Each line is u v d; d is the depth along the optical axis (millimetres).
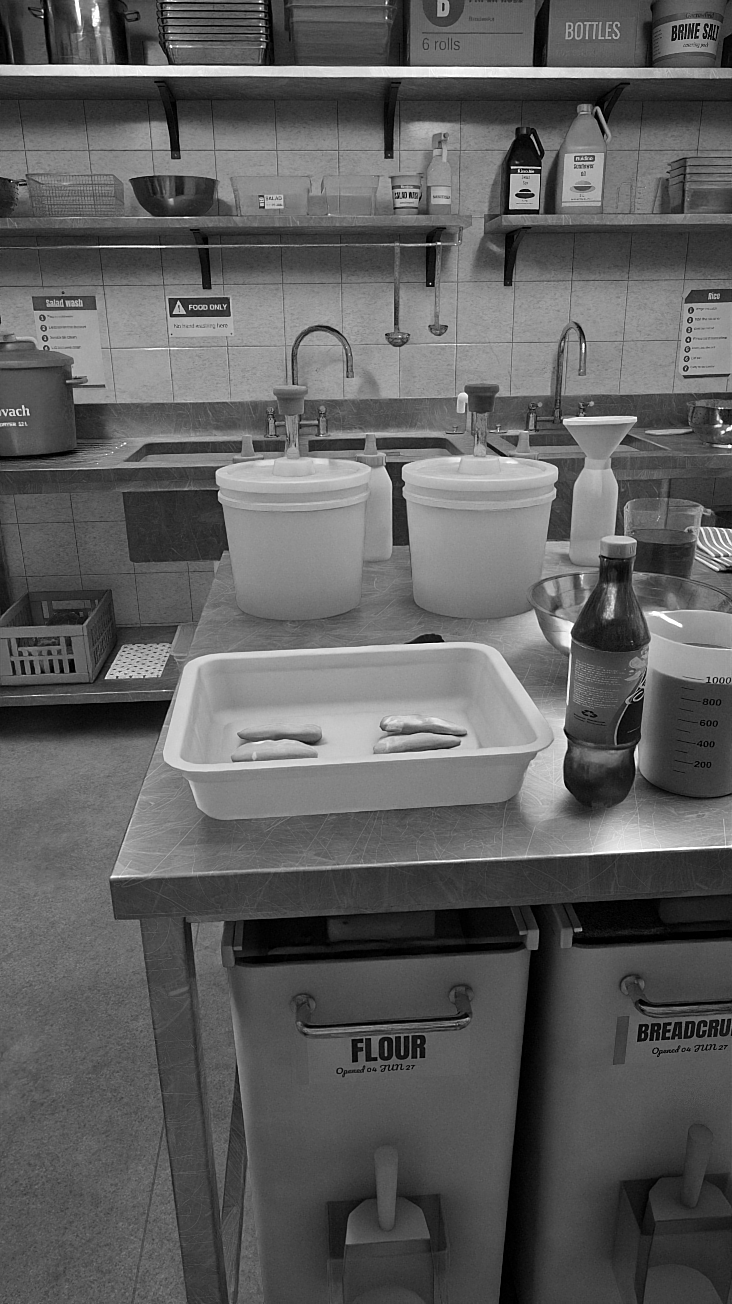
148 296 3040
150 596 3408
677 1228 988
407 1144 925
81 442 3078
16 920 2071
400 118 2906
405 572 1476
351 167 2946
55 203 2923
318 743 884
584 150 2784
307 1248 972
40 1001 1824
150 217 2689
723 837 722
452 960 841
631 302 3155
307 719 937
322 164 2937
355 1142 919
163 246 2741
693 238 3096
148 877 681
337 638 1177
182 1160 820
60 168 2889
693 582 1105
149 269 3011
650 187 3030
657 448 2873
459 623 1229
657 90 2792
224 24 2538
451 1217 970
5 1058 1684
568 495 2758
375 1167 881
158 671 2965
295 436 1239
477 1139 929
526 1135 1051
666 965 861
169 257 3003
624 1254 1012
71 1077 1640
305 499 1175
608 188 3022
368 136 2918
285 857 702
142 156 2894
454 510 1187
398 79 2624
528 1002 1000
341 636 1185
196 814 764
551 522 2784
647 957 856
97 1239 1351
